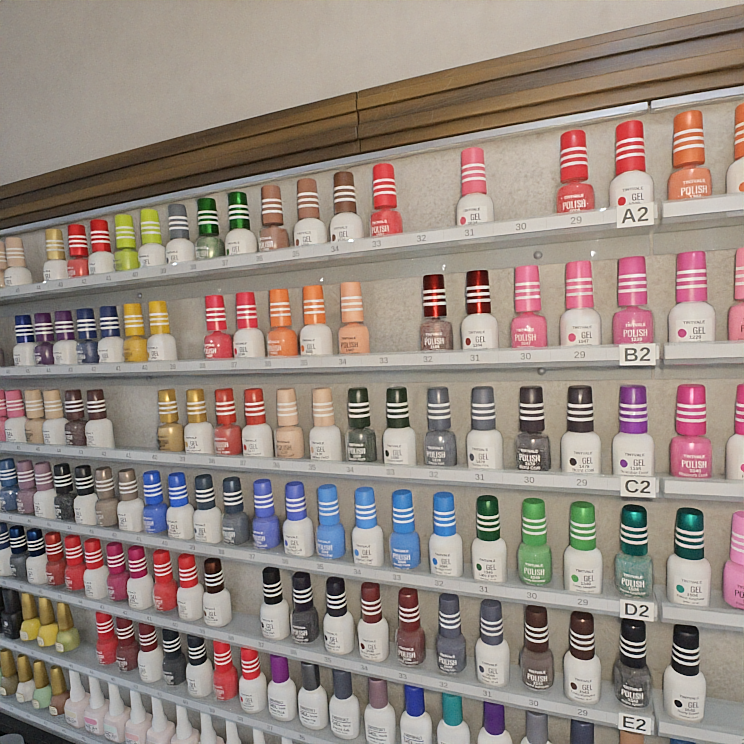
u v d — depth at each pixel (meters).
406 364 0.403
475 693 0.414
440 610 0.440
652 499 0.392
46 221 0.591
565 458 0.382
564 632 0.430
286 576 0.533
